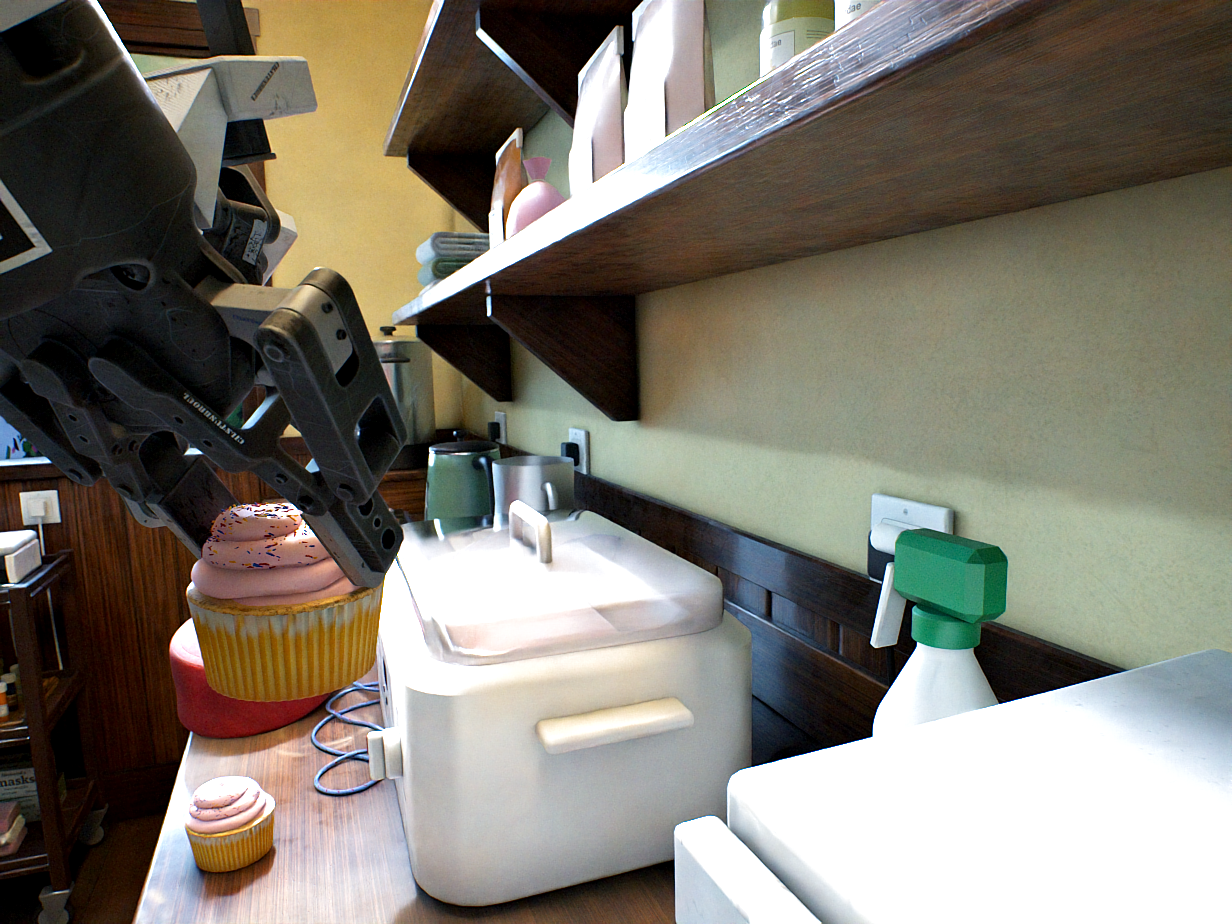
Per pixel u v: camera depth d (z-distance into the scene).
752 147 0.339
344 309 0.189
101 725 2.115
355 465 0.203
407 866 0.564
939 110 0.288
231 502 0.279
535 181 0.894
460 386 2.364
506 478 1.078
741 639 0.565
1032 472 0.510
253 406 2.157
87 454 0.229
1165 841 0.189
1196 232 0.403
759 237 0.588
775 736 0.748
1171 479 0.425
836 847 0.192
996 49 0.230
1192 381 0.411
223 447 0.205
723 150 0.358
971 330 0.549
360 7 2.143
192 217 0.185
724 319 0.871
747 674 0.568
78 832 1.808
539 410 1.586
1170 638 0.431
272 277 2.146
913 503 0.604
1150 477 0.436
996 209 0.489
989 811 0.205
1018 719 0.256
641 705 0.521
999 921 0.164
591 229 0.536
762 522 0.827
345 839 0.598
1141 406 0.438
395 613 0.625
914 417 0.608
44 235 0.158
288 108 0.235
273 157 0.243
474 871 0.503
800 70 0.300
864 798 0.213
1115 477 0.456
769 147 0.336
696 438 0.954
